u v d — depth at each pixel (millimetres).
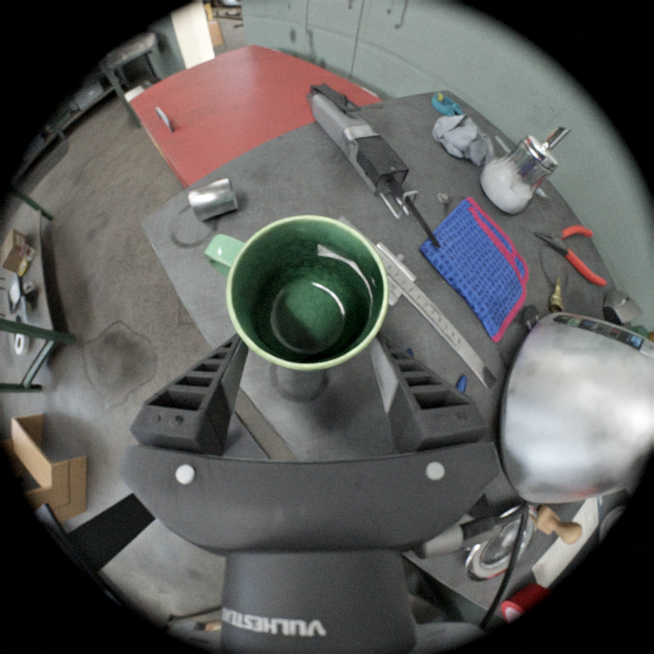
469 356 217
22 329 633
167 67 1268
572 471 112
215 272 217
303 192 240
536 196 284
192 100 385
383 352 124
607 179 199
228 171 240
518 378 181
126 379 1085
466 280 219
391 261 226
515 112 272
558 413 134
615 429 87
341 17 312
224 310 211
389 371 111
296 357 196
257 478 58
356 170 252
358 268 154
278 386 203
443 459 63
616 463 79
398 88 428
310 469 61
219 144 355
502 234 248
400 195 225
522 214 269
